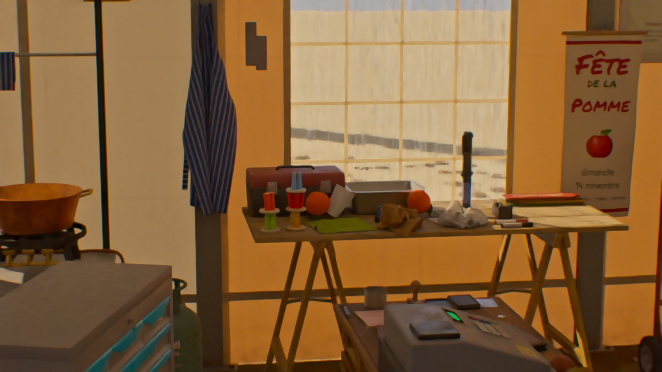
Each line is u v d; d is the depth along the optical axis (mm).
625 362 5240
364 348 3032
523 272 5351
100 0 4679
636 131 5319
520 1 5120
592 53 5128
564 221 4640
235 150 4882
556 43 5184
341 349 5274
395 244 5227
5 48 4816
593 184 5223
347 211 4842
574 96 5151
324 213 4763
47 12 4817
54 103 4886
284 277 5172
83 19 4844
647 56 5243
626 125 5220
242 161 5050
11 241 4372
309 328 5233
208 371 5102
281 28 4974
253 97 5008
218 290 5080
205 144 4838
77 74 4879
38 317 2159
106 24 4863
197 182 4823
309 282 4451
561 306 5412
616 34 5125
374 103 5094
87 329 2085
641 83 5282
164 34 4903
